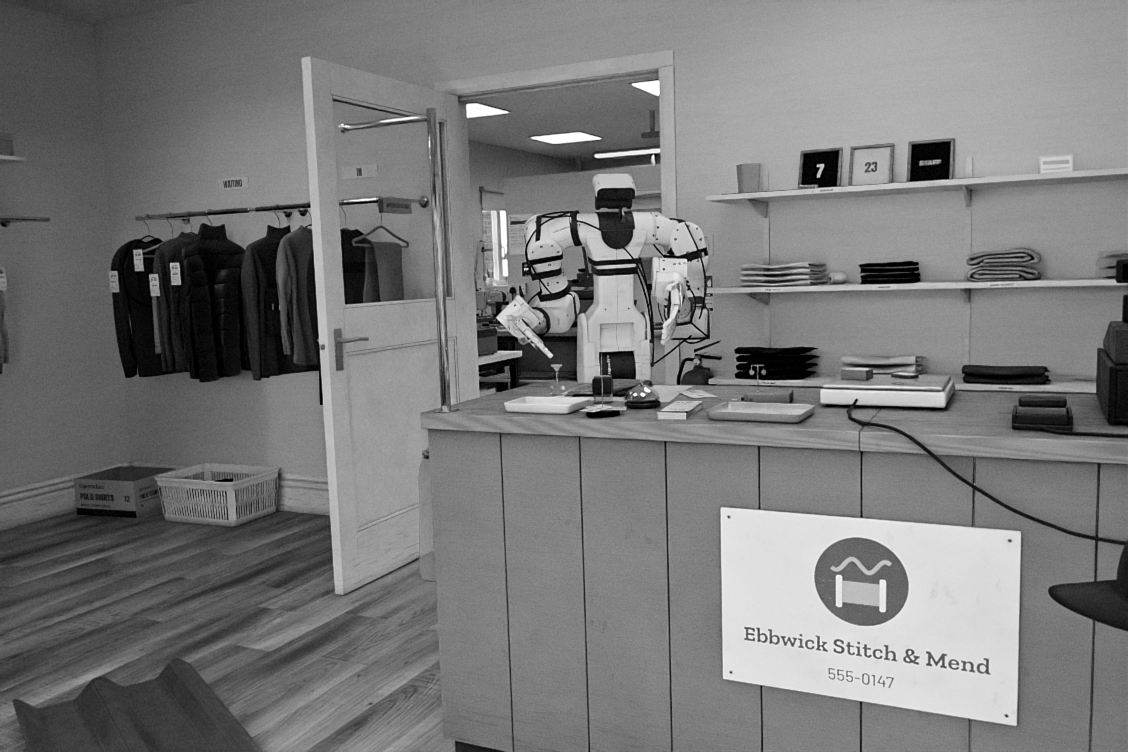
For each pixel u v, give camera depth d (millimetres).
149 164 5350
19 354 5060
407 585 3878
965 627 1803
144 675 3079
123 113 5391
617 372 3049
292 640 3333
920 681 1851
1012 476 1744
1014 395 2218
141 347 4928
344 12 4661
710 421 2001
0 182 4948
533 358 7481
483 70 4368
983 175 3520
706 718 2067
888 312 3722
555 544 2180
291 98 4863
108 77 5409
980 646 1795
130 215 5462
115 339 5588
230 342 4873
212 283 4831
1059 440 1679
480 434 2233
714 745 2066
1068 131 3385
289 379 5089
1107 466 1675
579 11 4132
